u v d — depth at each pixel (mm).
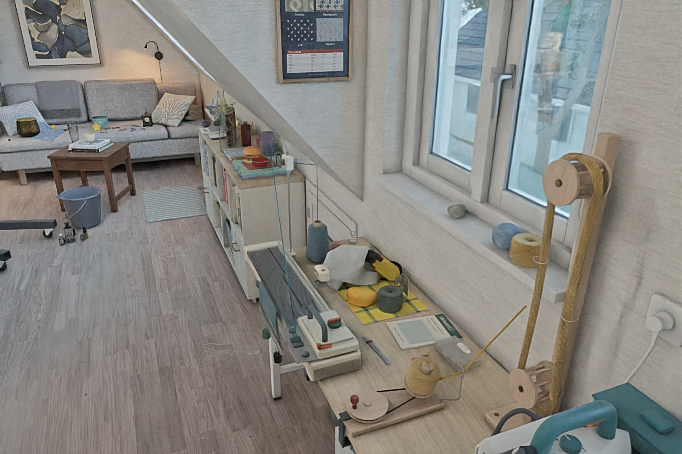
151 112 5956
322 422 2349
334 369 1497
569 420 840
